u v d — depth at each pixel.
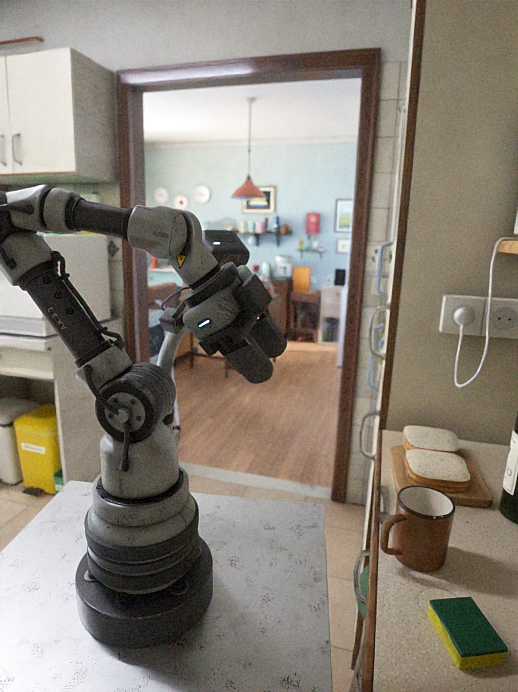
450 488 0.794
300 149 5.645
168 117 4.734
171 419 0.722
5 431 2.293
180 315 0.548
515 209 0.914
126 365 0.518
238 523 0.736
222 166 5.974
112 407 0.473
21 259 0.469
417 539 0.614
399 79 1.825
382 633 0.524
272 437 3.069
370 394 2.161
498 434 1.025
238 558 0.655
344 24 1.840
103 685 0.456
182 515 0.530
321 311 5.619
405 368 1.052
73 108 1.913
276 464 2.705
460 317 0.940
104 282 2.285
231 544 0.685
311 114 4.483
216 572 0.625
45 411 2.347
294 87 3.670
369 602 0.570
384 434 1.074
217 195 6.083
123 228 0.457
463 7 0.858
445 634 0.509
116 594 0.523
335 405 3.682
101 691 0.450
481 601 0.572
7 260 0.461
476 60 0.873
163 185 6.268
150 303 2.767
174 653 0.498
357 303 2.068
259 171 5.852
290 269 5.891
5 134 2.029
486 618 0.518
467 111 0.898
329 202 5.692
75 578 0.546
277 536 0.706
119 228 0.461
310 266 5.944
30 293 0.487
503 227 0.928
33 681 0.456
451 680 0.464
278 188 5.833
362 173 1.936
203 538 0.697
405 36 1.787
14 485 2.381
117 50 2.137
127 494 0.499
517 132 0.882
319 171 5.641
